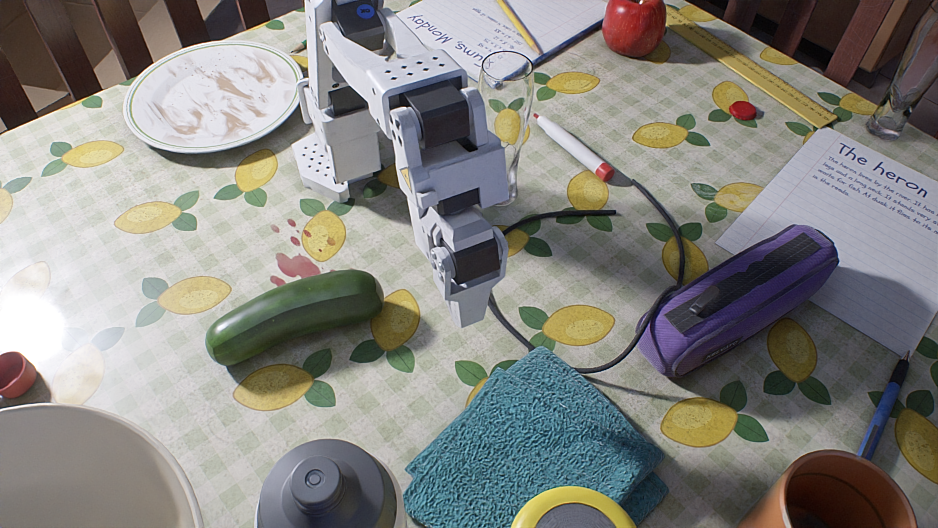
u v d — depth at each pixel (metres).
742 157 0.739
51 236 0.660
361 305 0.573
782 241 0.595
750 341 0.594
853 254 0.655
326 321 0.572
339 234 0.665
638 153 0.741
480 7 0.902
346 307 0.570
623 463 0.499
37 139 0.747
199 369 0.572
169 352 0.582
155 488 0.457
